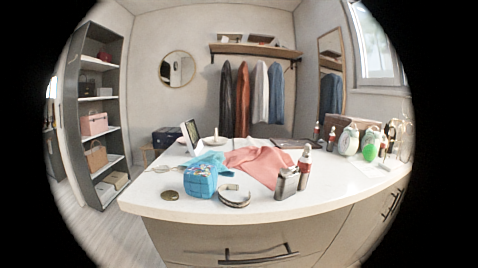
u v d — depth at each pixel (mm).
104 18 952
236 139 634
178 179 310
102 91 1120
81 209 887
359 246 354
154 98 1942
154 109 1979
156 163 381
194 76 1898
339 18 802
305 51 1581
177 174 332
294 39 1792
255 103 1544
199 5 1629
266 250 274
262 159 391
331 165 375
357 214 273
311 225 261
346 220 272
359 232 307
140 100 1938
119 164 1541
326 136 618
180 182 299
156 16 1630
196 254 271
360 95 814
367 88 758
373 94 674
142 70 1834
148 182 284
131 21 1554
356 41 728
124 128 1927
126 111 1959
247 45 1535
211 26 1731
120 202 209
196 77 1902
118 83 1318
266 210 220
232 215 216
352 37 773
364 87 790
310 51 1465
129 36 1649
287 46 1783
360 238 326
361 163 361
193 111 2008
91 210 952
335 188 259
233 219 219
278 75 1424
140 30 1669
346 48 861
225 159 430
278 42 1807
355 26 666
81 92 823
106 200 1080
